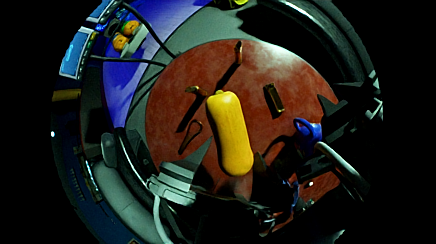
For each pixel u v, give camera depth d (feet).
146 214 2.023
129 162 2.152
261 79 0.749
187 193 0.234
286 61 0.656
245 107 0.816
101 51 6.082
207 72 0.850
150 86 3.116
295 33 1.534
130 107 3.587
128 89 3.535
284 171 0.790
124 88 3.652
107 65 4.795
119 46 1.457
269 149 0.809
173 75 0.935
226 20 2.134
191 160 0.290
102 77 5.221
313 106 0.643
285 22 1.515
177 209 2.127
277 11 0.898
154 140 1.114
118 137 2.155
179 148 1.003
